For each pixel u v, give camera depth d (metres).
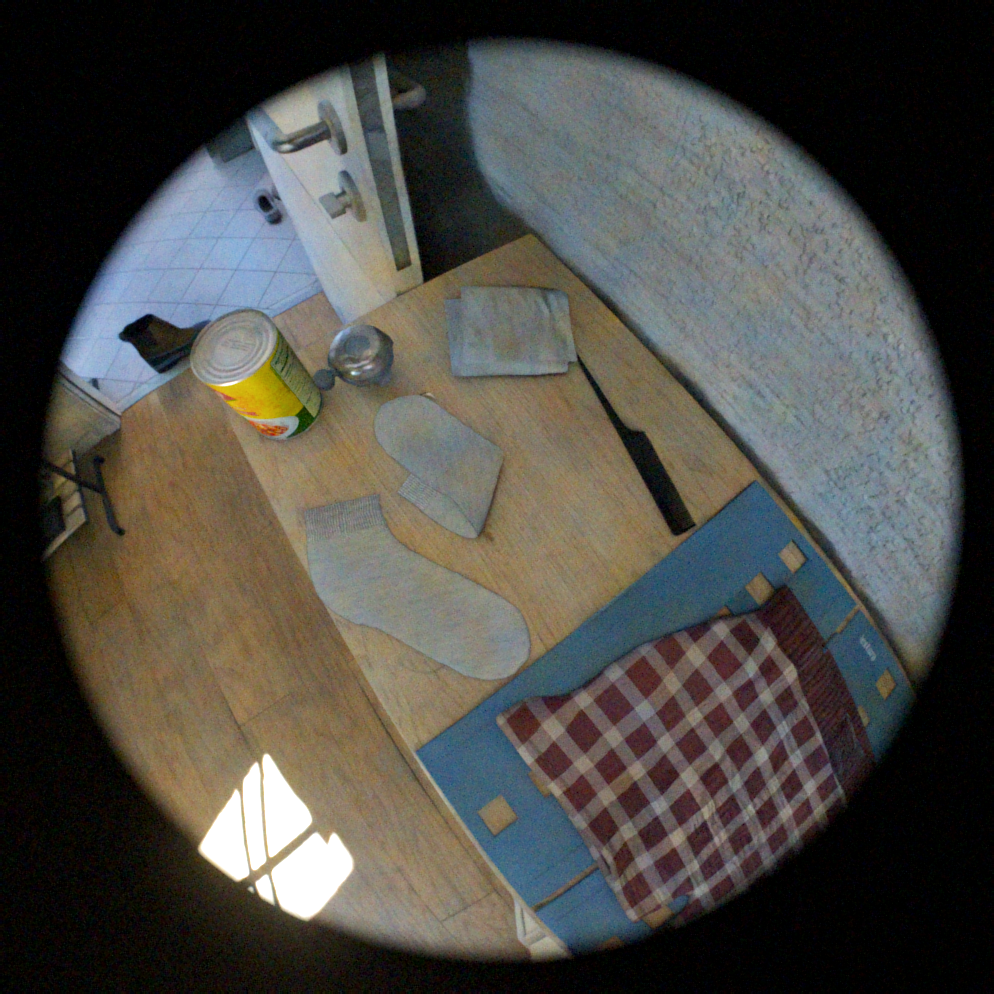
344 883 0.968
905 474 0.267
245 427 0.392
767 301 0.296
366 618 0.338
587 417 0.403
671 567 0.356
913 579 0.300
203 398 1.411
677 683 0.319
